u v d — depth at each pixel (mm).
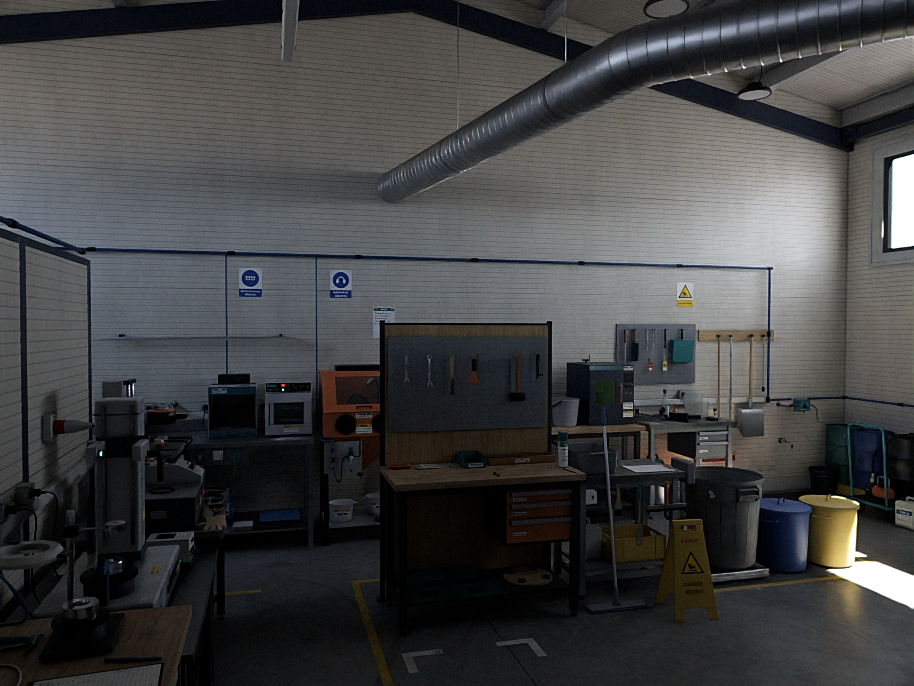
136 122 5908
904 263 7096
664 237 7236
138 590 2465
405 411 4537
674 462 5066
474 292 6724
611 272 7089
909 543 5812
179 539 3101
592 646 3928
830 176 7754
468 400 4646
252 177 6162
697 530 4386
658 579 4972
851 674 3616
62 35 5684
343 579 4960
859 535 6033
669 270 7261
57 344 3478
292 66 6227
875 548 5679
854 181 7730
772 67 7106
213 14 5979
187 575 3031
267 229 6206
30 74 5693
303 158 6271
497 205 6757
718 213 7395
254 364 6206
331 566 5228
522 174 6815
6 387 2807
